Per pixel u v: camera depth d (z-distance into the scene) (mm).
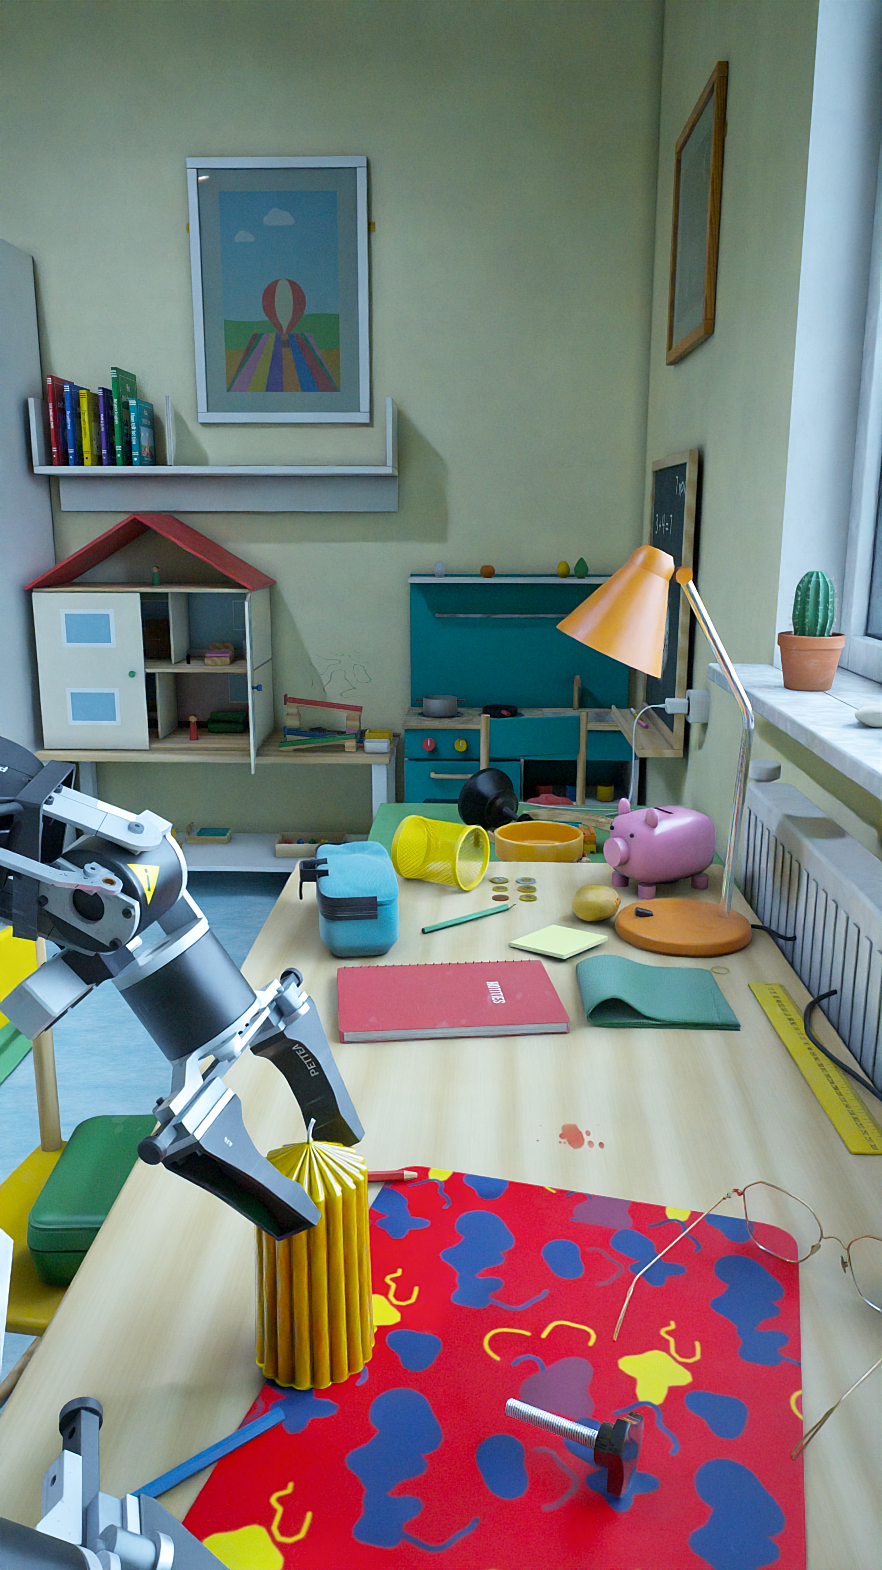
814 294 1693
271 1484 546
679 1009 1064
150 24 3071
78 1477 324
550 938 1240
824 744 1219
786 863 1298
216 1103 555
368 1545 514
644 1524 525
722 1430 579
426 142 3114
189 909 614
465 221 3157
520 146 3109
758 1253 719
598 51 3049
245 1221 754
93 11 3068
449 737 3175
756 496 1947
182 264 3208
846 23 1610
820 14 1608
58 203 3182
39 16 3075
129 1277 698
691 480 2408
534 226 3154
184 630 3352
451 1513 531
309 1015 655
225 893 3344
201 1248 726
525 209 3145
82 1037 2416
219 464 3331
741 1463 559
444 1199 775
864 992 1033
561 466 3299
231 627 3406
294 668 3463
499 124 3098
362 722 3495
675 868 1393
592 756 3174
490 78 3073
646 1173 810
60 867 560
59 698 3168
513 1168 816
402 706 3479
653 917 1265
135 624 3112
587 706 3434
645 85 3064
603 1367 622
